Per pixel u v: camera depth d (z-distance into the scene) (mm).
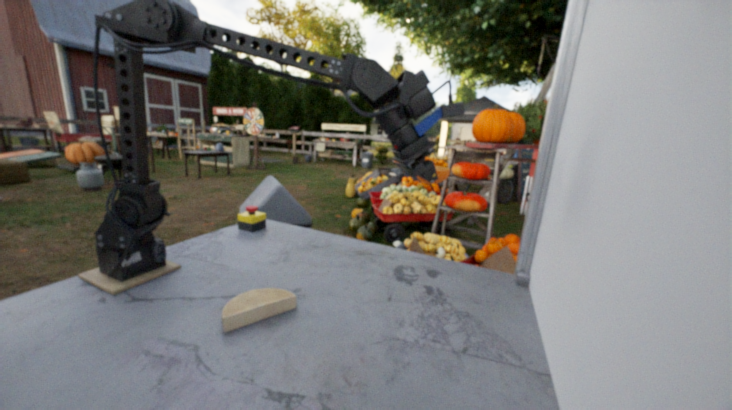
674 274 212
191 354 447
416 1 6280
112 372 408
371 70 522
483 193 3643
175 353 447
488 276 755
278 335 497
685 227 208
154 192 645
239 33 533
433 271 766
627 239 284
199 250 816
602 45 456
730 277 166
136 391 382
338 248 883
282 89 14872
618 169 328
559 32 5254
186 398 375
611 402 267
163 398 374
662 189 242
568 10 619
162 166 7519
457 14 4890
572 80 612
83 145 6138
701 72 219
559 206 550
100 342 462
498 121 2345
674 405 193
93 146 6257
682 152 225
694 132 215
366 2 8988
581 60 566
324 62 565
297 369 429
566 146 571
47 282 2005
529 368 456
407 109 544
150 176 6094
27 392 374
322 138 10520
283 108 14211
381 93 530
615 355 273
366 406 377
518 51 5377
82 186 4500
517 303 637
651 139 271
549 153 666
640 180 278
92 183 4537
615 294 290
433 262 821
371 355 464
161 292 605
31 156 6408
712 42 213
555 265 514
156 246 665
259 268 730
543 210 685
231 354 451
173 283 641
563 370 397
